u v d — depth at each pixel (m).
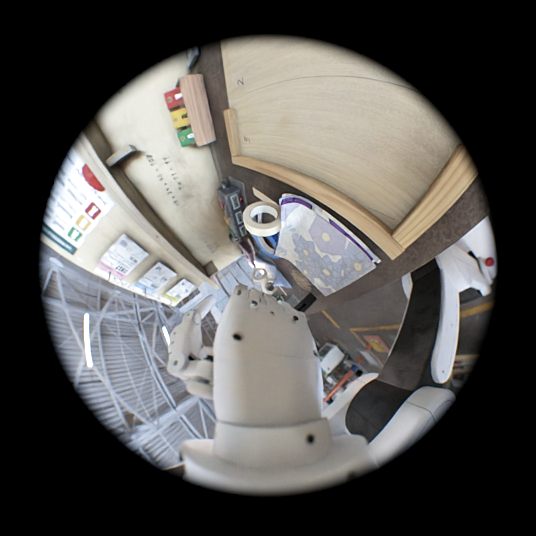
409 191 0.054
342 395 0.155
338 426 0.098
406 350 0.121
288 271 0.436
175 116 0.135
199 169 0.335
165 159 0.228
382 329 1.162
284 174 0.147
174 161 0.254
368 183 0.083
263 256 0.561
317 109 0.060
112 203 0.178
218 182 0.428
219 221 0.586
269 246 0.439
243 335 0.059
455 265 0.090
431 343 0.076
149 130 0.127
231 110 0.112
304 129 0.088
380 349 1.251
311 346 0.073
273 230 0.228
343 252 0.178
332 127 0.068
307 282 0.360
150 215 0.277
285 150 0.129
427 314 0.120
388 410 0.054
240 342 0.054
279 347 0.062
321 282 0.288
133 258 0.332
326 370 2.567
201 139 0.210
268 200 0.266
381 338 1.239
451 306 0.080
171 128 0.166
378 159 0.060
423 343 0.093
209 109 0.150
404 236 0.071
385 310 1.014
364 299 1.262
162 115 0.117
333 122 0.063
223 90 0.090
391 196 0.071
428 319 0.111
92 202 0.117
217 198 0.483
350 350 2.421
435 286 0.130
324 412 0.138
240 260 4.797
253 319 0.074
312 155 0.109
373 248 0.131
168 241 0.349
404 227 0.067
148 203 0.284
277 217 0.233
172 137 0.190
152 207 0.305
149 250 0.396
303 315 0.117
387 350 1.178
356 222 0.110
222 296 4.177
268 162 0.163
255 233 0.234
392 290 0.843
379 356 1.435
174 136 0.192
